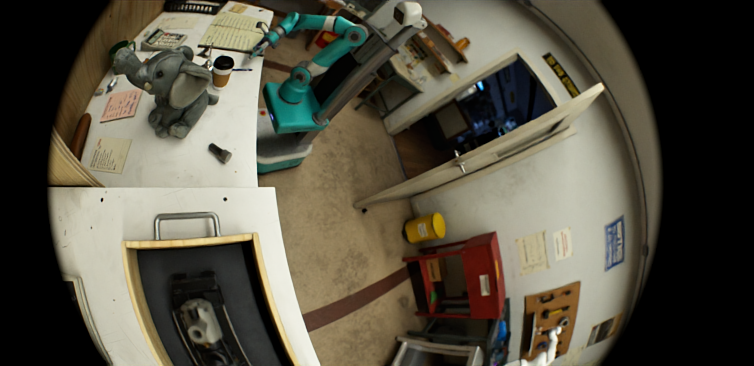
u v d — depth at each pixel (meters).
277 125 0.740
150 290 0.101
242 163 0.415
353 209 1.609
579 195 0.778
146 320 0.069
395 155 2.424
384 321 1.340
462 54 1.458
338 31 0.514
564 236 0.874
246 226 0.250
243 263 0.210
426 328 1.399
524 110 4.957
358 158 1.903
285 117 0.758
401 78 1.795
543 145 1.064
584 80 0.543
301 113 0.828
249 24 0.565
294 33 1.889
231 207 0.244
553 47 0.714
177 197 0.187
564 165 0.910
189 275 0.152
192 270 0.158
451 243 1.721
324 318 1.055
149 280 0.106
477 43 1.414
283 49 1.785
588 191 0.694
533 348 0.740
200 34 0.389
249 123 0.462
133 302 0.063
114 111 0.152
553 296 0.805
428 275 1.629
